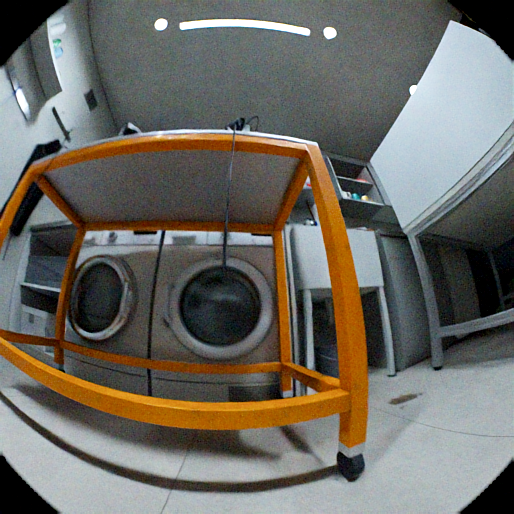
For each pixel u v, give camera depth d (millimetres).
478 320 425
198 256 851
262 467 253
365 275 938
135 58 902
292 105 1688
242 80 1397
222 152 496
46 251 929
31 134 495
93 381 552
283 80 1401
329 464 235
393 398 493
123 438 270
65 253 1104
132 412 185
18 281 619
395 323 910
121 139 389
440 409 277
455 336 901
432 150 617
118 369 604
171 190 625
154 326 706
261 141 440
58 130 769
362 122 1786
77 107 865
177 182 592
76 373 541
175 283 746
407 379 636
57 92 479
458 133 425
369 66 1077
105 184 534
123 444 244
